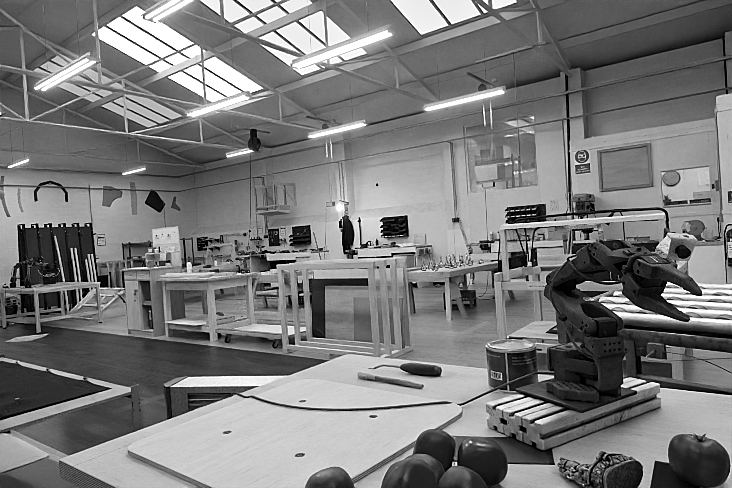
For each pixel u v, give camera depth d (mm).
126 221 15191
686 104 8443
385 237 12196
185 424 916
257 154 14789
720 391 2690
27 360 5897
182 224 16718
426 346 5220
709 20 7961
